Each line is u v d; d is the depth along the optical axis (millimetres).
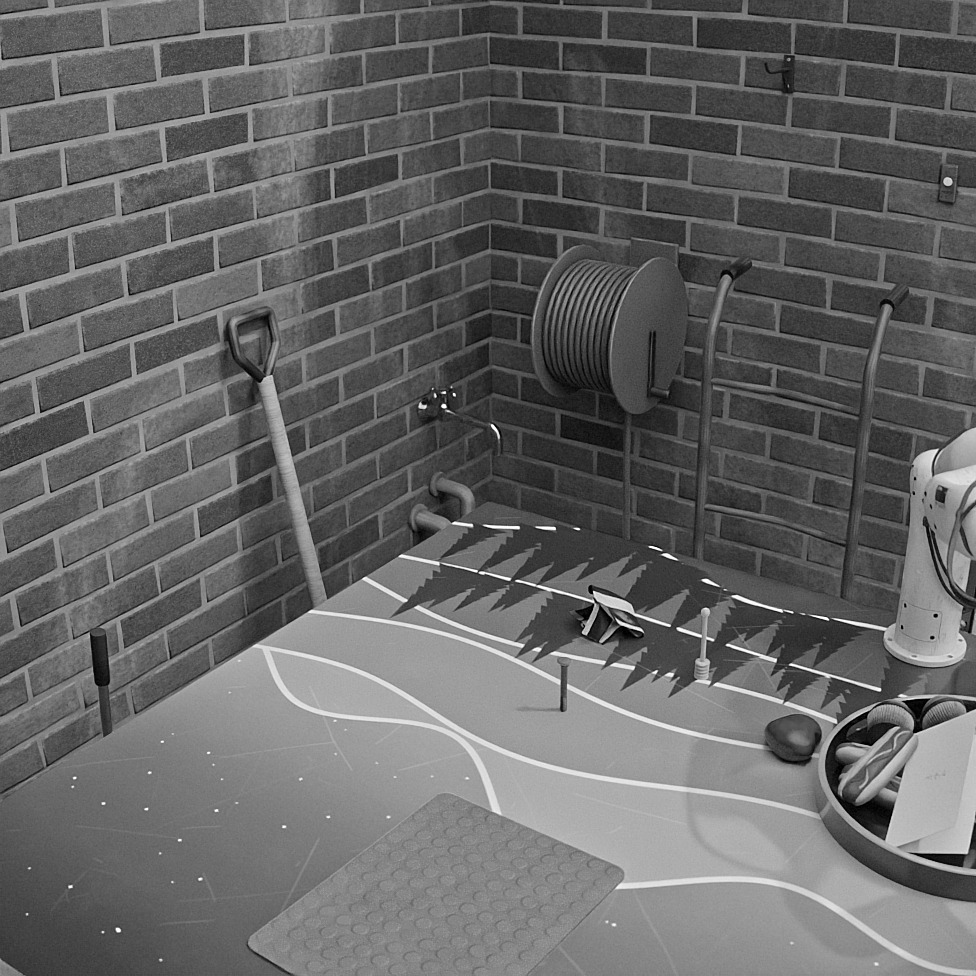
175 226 2385
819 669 1894
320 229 2715
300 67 2549
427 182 2970
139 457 2450
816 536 2741
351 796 1629
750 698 1828
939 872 1423
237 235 2522
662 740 1738
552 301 2812
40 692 2364
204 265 2470
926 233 2599
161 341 2427
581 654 1942
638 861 1513
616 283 2765
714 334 2713
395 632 2001
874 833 1536
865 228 2672
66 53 2089
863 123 2597
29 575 2286
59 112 2108
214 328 2534
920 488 1815
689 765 1686
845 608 2058
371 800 1622
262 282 2614
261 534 2781
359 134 2743
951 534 1402
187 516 2588
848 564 2700
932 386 2703
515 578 2159
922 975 1322
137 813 1587
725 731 1755
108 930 1392
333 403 2882
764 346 2903
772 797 1620
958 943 1364
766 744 1725
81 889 1453
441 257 3080
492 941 1385
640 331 2790
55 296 2196
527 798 1626
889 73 2528
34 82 2049
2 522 2213
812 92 2636
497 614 2051
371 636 1990
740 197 2812
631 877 1487
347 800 1621
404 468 3156
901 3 2462
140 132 2263
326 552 2977
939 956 1347
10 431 2183
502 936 1393
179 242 2407
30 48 2024
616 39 2852
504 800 1623
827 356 2821
